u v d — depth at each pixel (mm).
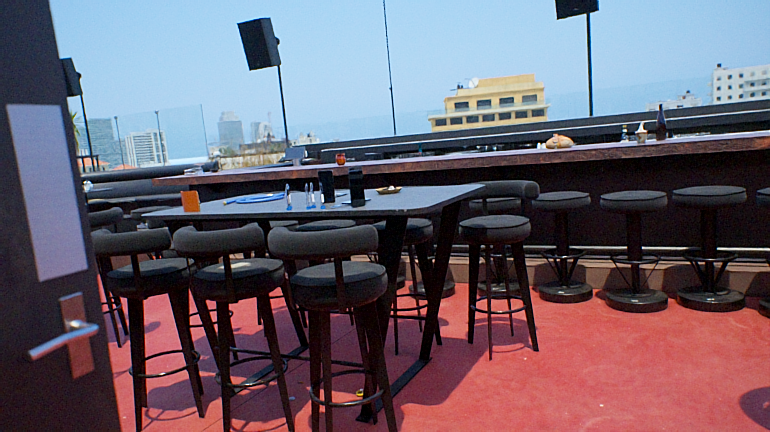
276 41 8634
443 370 3159
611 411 2567
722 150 3876
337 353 3560
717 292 3872
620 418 2502
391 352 3493
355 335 3859
